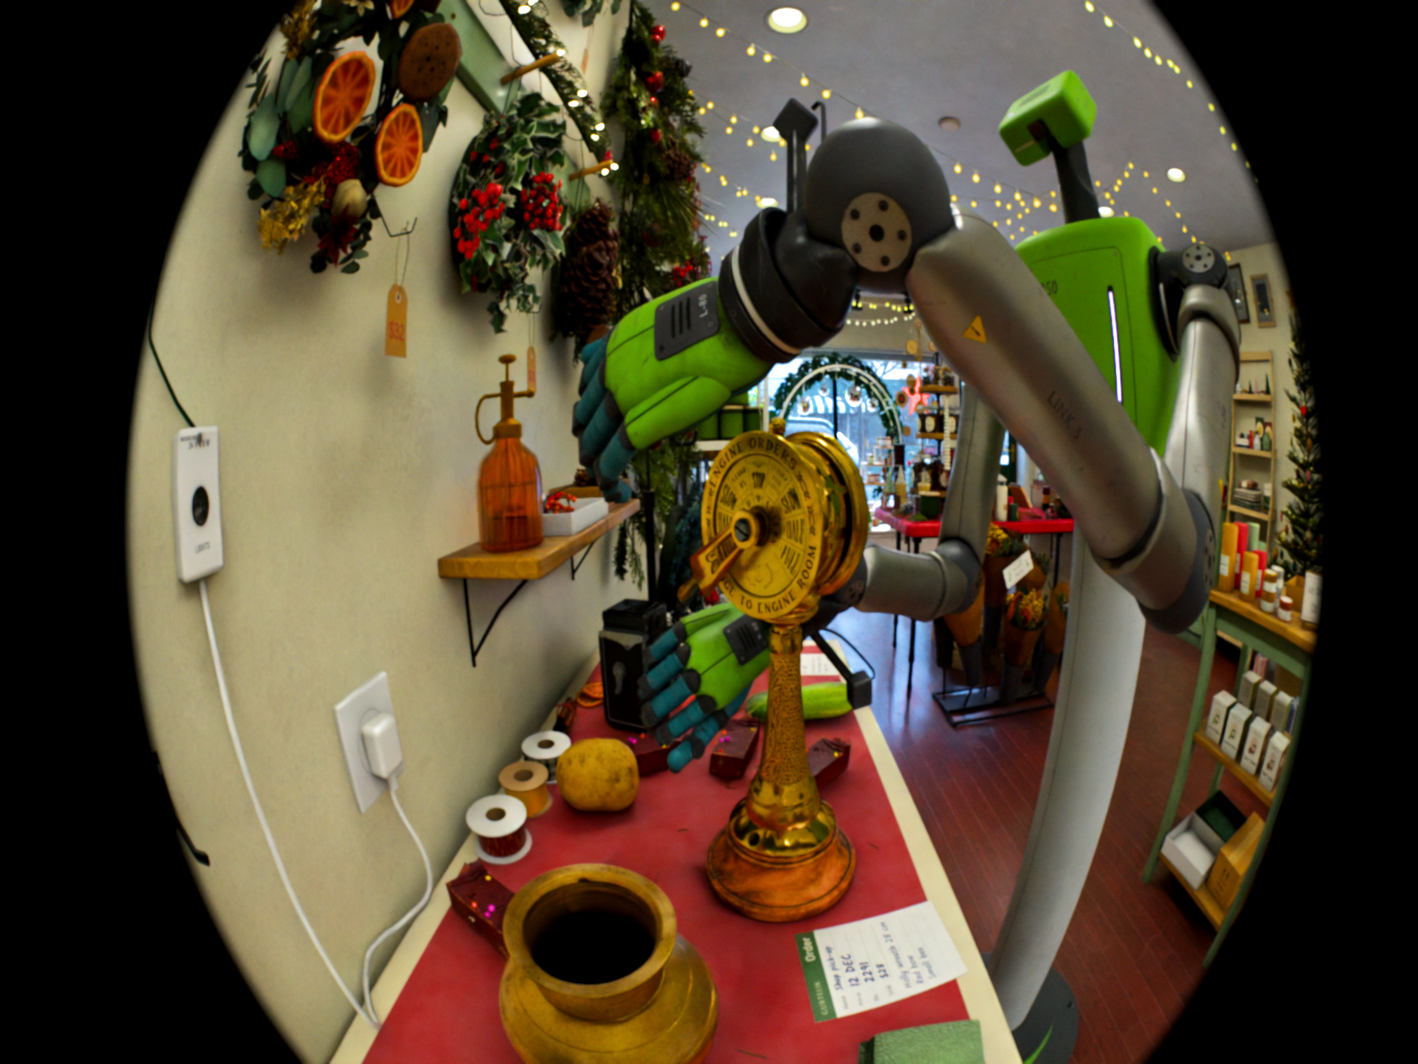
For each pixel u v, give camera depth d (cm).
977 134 204.8
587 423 34.0
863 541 42.5
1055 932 58.8
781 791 43.3
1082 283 49.8
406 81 24.0
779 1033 28.4
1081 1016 62.8
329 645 31.4
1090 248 47.3
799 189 26.0
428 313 47.0
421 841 41.2
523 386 76.1
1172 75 73.0
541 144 53.5
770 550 40.0
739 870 43.1
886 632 356.2
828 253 20.8
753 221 23.8
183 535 13.1
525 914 25.0
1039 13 99.0
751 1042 27.7
